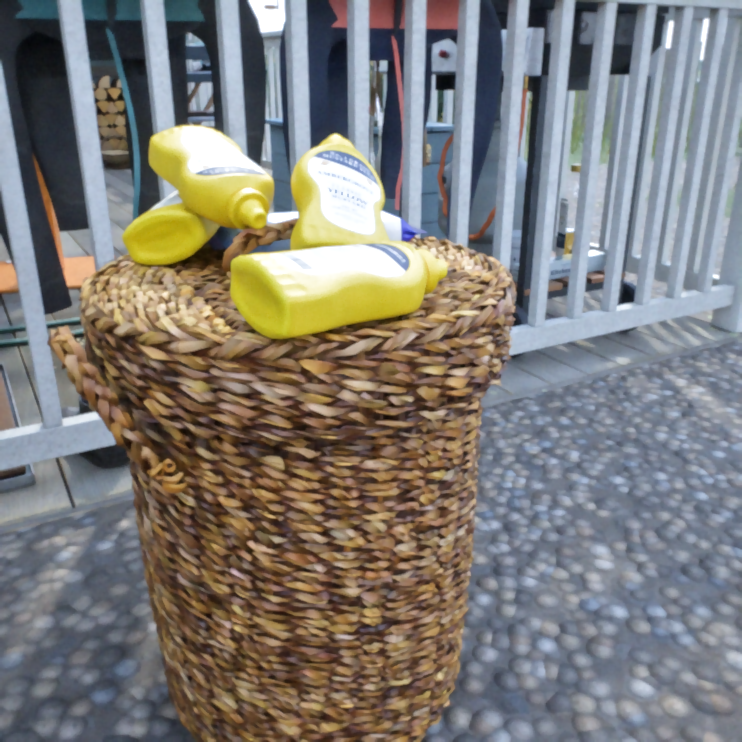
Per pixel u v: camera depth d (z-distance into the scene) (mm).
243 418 592
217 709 785
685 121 2232
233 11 1214
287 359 572
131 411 642
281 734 767
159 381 607
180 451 665
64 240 3361
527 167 1835
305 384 582
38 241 1283
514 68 1520
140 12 1242
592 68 1651
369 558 691
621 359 1979
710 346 2074
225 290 714
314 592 688
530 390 1789
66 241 3342
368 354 587
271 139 3255
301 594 688
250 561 683
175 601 750
